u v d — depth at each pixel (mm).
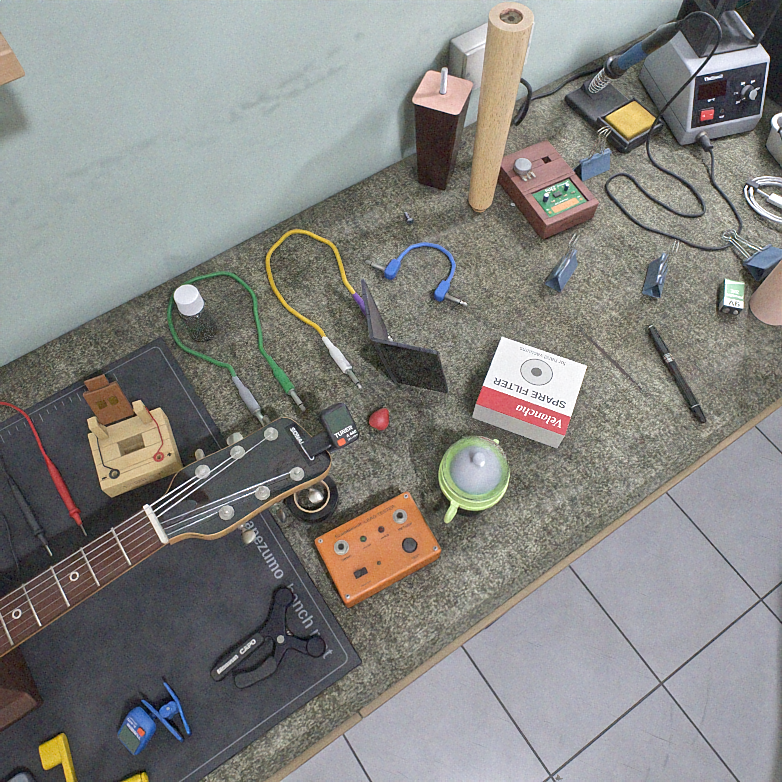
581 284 950
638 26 1150
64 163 725
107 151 744
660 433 853
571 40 1073
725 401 873
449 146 930
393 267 946
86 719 710
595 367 893
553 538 796
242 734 705
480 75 952
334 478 827
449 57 937
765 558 1581
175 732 686
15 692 676
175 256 929
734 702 1450
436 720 1434
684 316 927
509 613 1528
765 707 1446
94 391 759
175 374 884
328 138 926
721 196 1018
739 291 922
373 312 784
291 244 978
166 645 742
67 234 797
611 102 1079
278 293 935
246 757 699
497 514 808
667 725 1431
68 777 677
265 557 783
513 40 736
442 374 788
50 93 659
